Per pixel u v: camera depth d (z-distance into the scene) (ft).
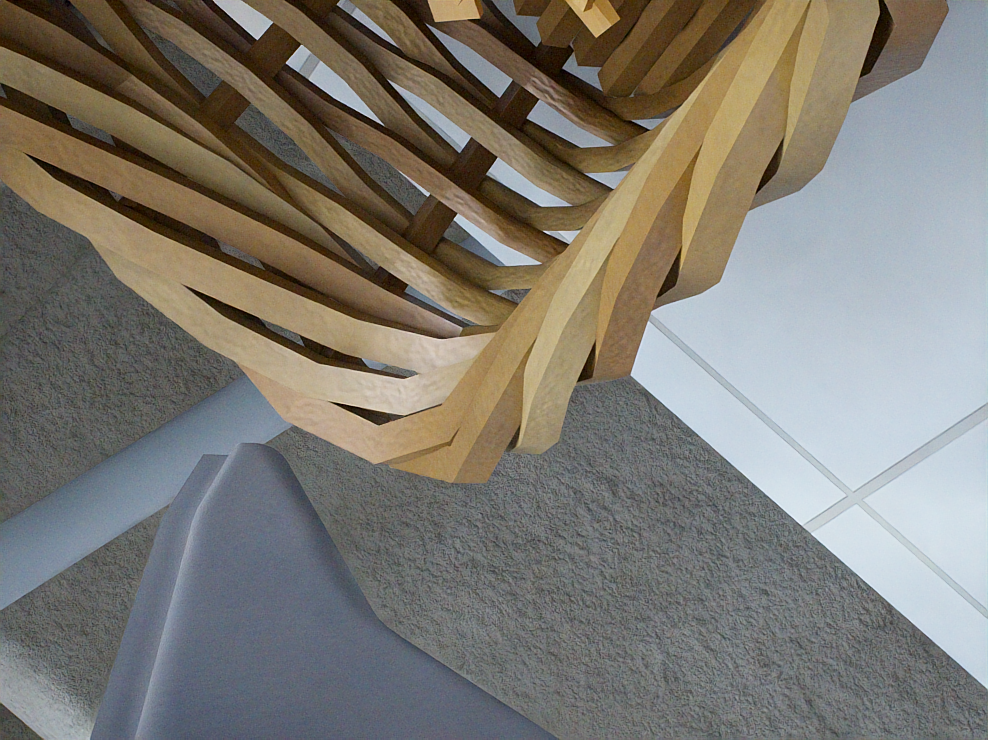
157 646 0.223
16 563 2.593
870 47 1.150
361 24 1.686
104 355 3.716
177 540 0.267
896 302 1.711
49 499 2.642
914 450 1.810
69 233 3.760
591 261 1.321
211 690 0.203
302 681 0.207
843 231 1.693
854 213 1.674
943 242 1.645
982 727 4.022
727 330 1.838
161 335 3.759
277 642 0.219
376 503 3.787
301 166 3.941
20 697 3.577
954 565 1.876
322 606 0.233
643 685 3.838
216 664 0.211
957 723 4.009
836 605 4.006
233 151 1.602
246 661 0.213
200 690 0.203
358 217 1.610
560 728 3.766
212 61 1.623
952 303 1.680
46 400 3.661
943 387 1.744
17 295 3.698
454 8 1.573
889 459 1.834
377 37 1.683
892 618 4.033
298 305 1.569
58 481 3.624
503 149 1.654
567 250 1.374
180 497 0.290
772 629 3.950
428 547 3.792
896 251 1.676
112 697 0.206
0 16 1.585
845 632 3.994
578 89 1.698
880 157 1.624
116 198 3.808
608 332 1.330
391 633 0.225
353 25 1.676
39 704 3.553
